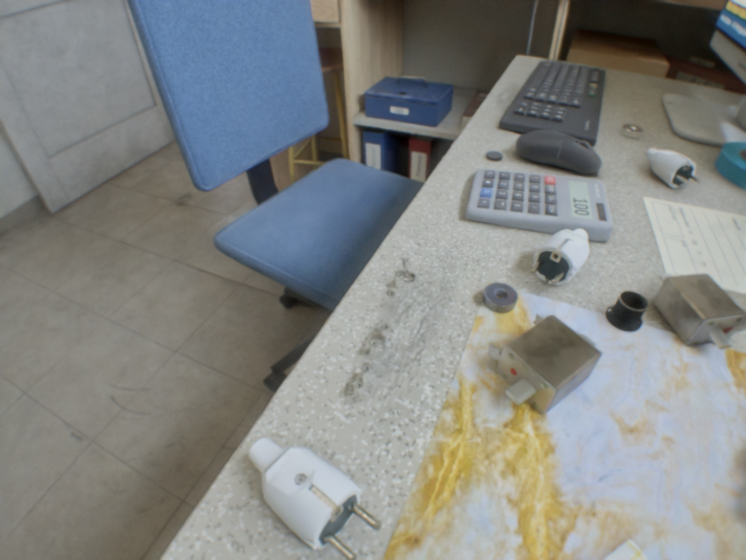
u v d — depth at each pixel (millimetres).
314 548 189
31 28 1494
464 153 540
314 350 303
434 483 229
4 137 1617
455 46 1482
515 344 266
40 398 1089
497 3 1333
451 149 549
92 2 1690
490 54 1451
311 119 1021
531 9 1303
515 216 404
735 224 418
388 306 335
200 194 1909
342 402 271
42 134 1677
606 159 529
